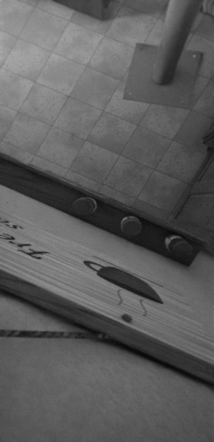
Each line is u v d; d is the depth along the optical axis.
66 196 0.607
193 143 1.926
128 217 0.552
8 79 1.978
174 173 1.945
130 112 1.940
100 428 0.100
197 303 0.330
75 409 0.103
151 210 1.969
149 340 0.156
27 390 0.102
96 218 0.606
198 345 0.175
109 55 1.927
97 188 1.983
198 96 1.906
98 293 0.190
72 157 1.982
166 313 0.210
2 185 0.617
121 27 1.912
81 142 1.972
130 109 1.939
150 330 0.166
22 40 1.957
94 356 0.140
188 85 1.894
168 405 0.128
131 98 1.922
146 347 0.156
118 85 1.935
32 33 1.950
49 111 1.973
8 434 0.084
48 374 0.115
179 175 1.944
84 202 0.507
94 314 0.158
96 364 0.135
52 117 1.975
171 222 1.798
